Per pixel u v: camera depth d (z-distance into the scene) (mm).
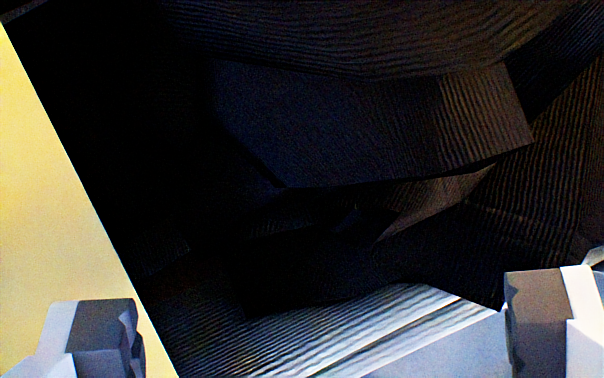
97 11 334
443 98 202
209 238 334
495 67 211
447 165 199
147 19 236
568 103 290
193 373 335
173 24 225
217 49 223
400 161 209
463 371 1596
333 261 318
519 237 286
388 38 193
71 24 332
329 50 201
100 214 370
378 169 218
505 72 212
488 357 1612
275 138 235
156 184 308
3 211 226
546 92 278
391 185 260
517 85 277
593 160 286
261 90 225
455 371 1595
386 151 213
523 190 284
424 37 189
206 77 246
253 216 290
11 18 286
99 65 295
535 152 287
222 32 217
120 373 217
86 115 332
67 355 214
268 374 327
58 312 225
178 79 265
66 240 240
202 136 282
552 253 285
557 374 216
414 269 294
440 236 290
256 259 341
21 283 243
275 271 341
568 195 283
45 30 328
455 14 186
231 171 270
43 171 223
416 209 258
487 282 291
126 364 219
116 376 217
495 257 289
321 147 226
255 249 341
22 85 206
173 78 266
